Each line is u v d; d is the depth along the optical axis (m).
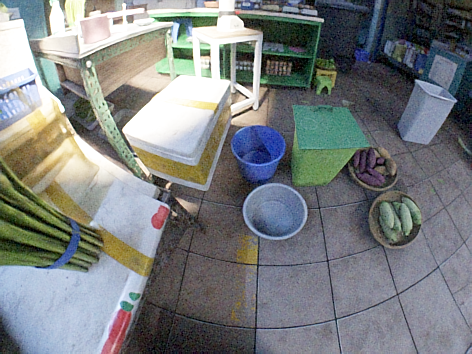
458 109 1.414
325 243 0.424
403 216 0.389
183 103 0.526
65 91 0.795
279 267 0.315
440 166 0.709
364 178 0.683
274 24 2.031
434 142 0.979
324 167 0.633
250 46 1.730
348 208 0.594
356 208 0.587
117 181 0.222
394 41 3.124
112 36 0.342
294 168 0.713
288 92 1.722
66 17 0.679
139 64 0.499
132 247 0.092
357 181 0.703
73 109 0.683
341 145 0.547
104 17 0.276
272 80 1.733
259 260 0.342
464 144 0.831
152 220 0.182
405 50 2.575
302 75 1.950
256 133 0.854
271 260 0.347
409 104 1.121
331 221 0.534
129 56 0.437
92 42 0.259
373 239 0.391
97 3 1.346
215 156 0.543
